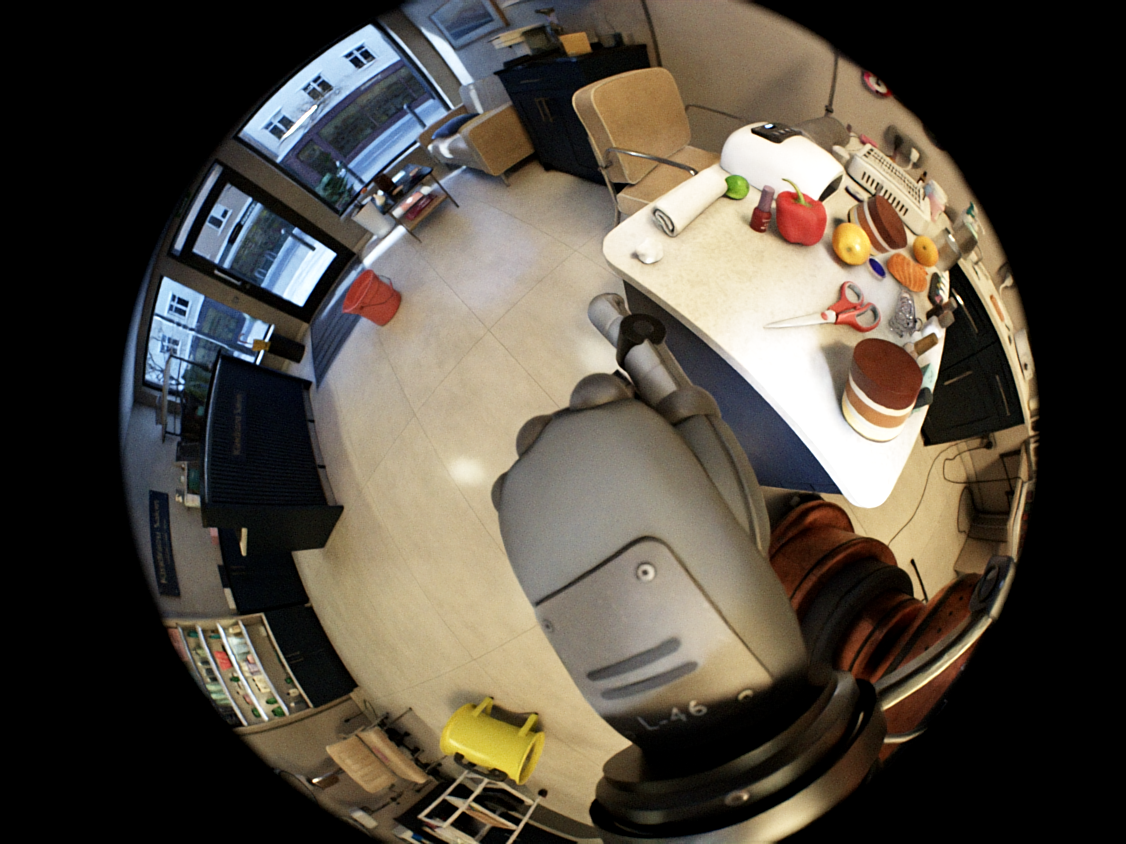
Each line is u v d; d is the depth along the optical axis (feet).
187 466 2.587
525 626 3.373
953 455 1.744
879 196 0.431
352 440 4.911
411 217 5.015
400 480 4.323
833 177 0.614
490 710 3.072
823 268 0.831
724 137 2.413
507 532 0.195
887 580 0.854
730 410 1.484
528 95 2.470
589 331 3.800
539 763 2.762
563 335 3.895
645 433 0.166
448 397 4.272
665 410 0.215
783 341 0.860
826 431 0.771
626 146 1.771
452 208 5.416
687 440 0.184
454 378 4.299
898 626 0.539
